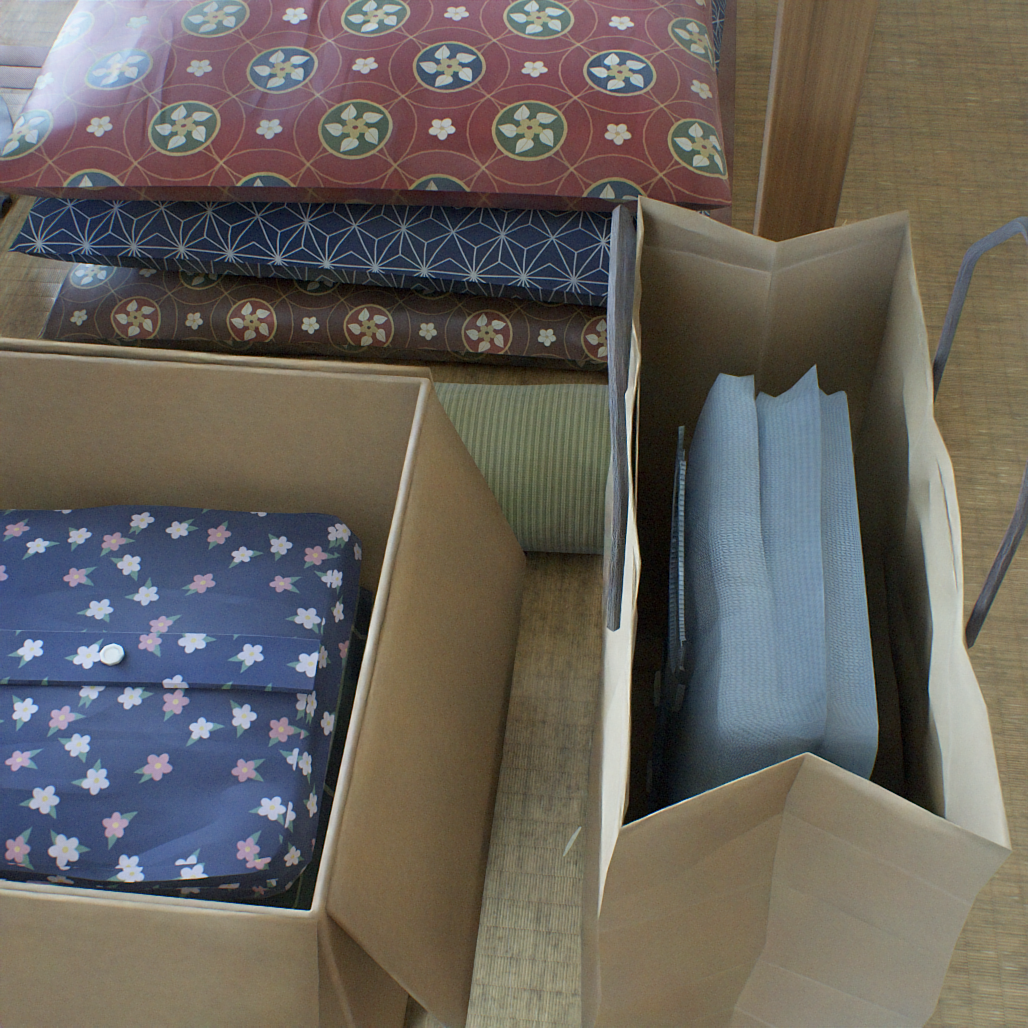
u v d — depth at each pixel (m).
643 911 0.412
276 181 0.806
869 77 1.103
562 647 0.777
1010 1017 0.645
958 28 1.142
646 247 0.537
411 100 0.815
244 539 0.614
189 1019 0.459
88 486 0.668
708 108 0.819
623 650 0.457
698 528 0.487
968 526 0.823
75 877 0.523
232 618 0.582
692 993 0.480
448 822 0.541
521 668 0.769
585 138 0.794
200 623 0.580
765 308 0.524
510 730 0.745
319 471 0.639
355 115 0.811
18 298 0.970
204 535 0.616
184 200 0.828
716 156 0.798
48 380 0.612
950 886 0.381
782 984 0.480
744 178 1.028
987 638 0.774
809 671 0.436
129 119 0.818
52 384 0.613
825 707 0.419
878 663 0.564
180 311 0.897
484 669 0.596
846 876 0.407
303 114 0.813
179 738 0.547
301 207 0.855
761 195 0.676
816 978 0.466
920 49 1.125
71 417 0.629
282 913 0.442
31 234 0.865
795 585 0.458
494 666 0.607
